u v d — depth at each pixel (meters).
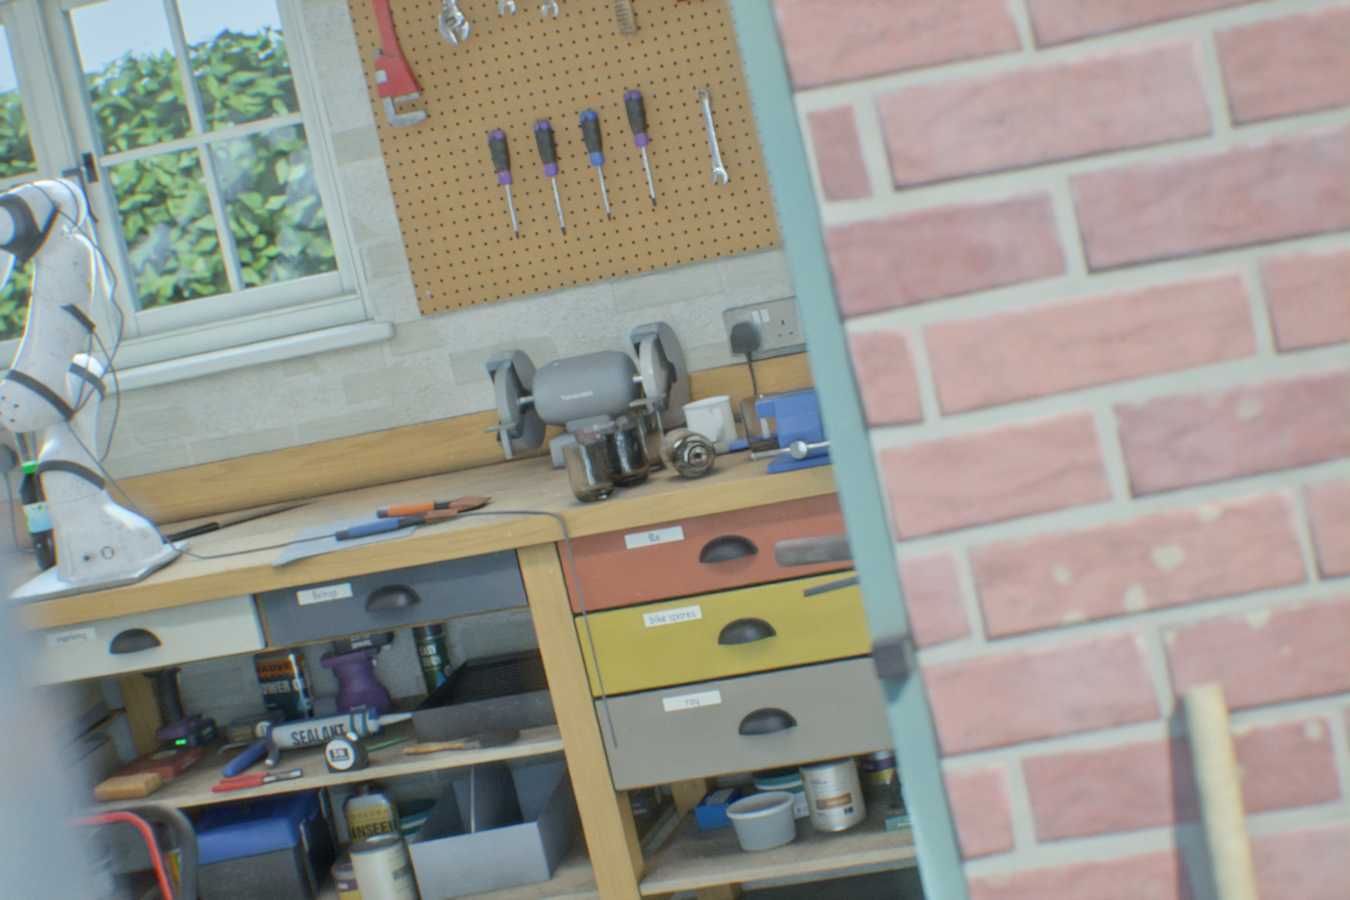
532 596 6.056
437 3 6.494
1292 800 2.312
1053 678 2.334
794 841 6.182
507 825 6.559
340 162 6.632
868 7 2.271
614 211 6.494
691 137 6.428
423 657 6.645
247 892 6.441
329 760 6.274
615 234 6.503
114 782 6.471
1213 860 2.293
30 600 6.276
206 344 6.865
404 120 6.497
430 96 6.536
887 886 6.554
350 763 6.259
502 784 6.587
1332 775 2.302
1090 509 2.307
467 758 6.205
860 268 2.309
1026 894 2.372
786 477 5.856
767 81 2.303
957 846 2.381
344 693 6.643
